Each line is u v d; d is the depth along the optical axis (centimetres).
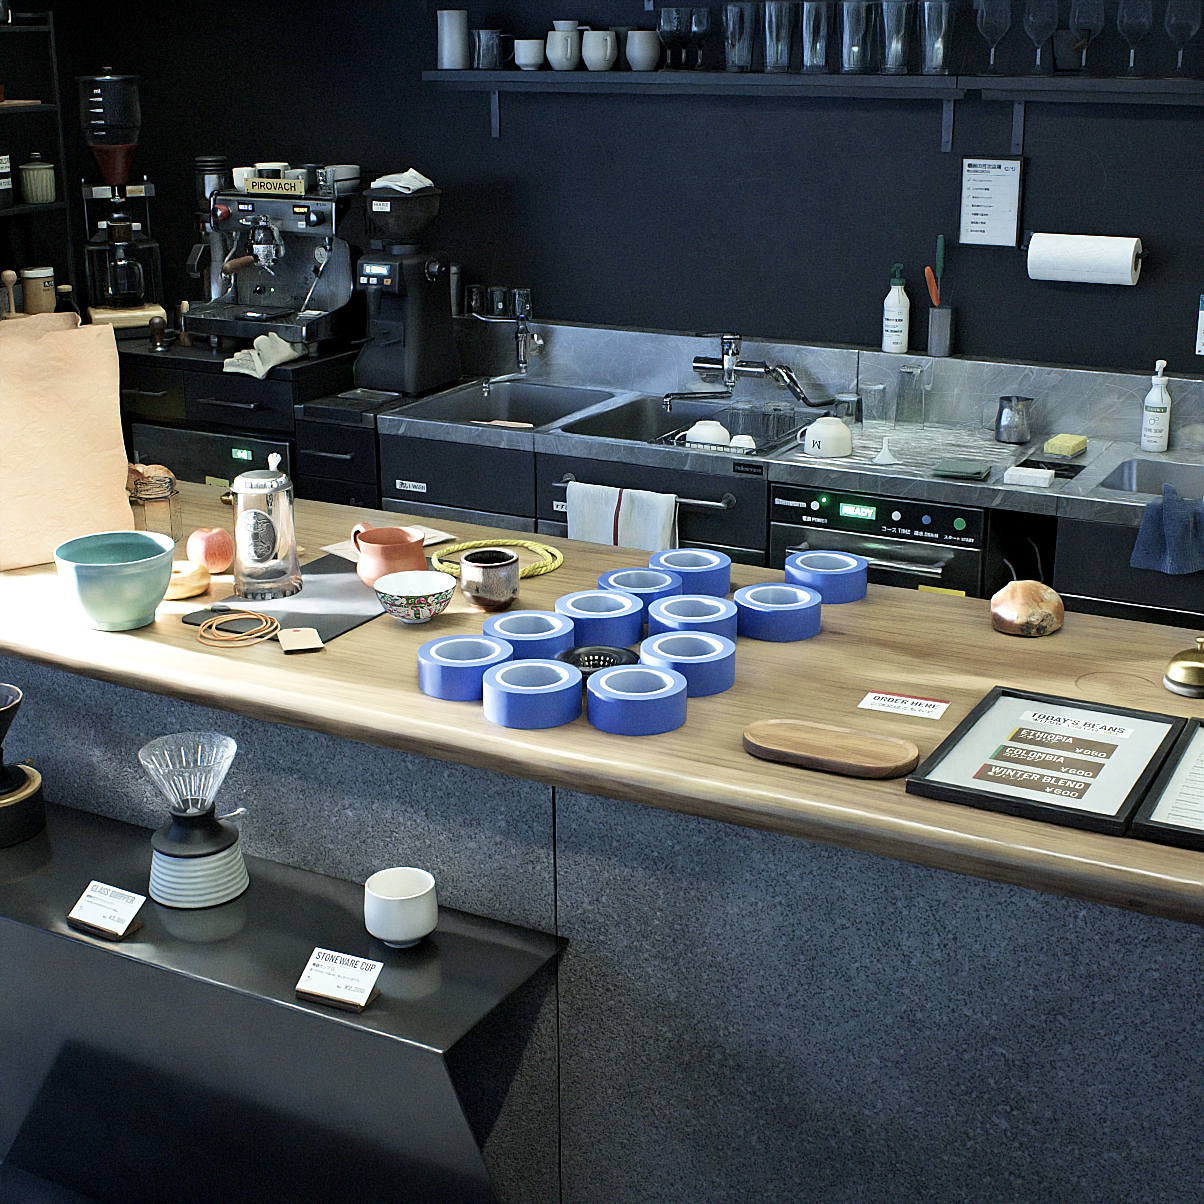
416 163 469.5
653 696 207.0
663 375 444.4
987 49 391.8
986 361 404.8
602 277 452.8
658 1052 215.4
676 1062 214.5
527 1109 228.1
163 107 504.1
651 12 426.7
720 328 441.2
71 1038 237.1
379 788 224.9
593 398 450.5
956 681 223.9
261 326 443.3
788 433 401.5
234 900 226.4
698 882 205.7
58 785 253.7
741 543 387.4
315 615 248.6
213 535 266.1
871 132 409.5
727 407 428.2
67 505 273.8
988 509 361.8
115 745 245.7
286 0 474.7
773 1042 206.9
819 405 420.1
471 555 254.1
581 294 457.0
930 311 408.5
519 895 218.9
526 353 453.5
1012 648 235.5
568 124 445.4
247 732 233.1
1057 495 350.8
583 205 449.7
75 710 247.6
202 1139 239.1
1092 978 185.4
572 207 451.3
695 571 253.6
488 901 221.5
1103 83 362.0
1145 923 180.9
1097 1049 187.3
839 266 422.1
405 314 441.4
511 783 214.6
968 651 234.5
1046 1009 188.9
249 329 445.3
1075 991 186.7
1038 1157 194.3
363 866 229.9
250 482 251.7
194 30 491.6
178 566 261.4
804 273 426.8
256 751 233.2
